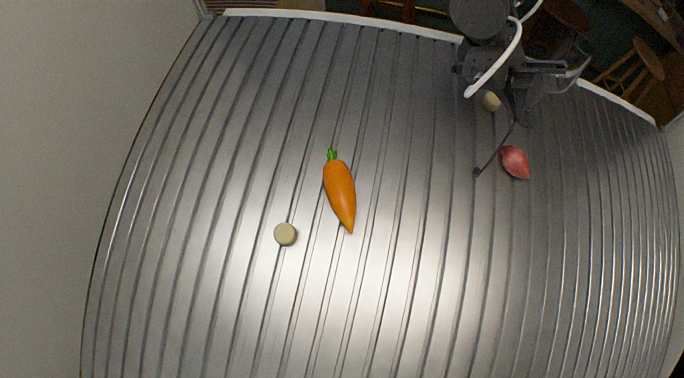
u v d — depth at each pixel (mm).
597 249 406
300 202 459
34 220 284
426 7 1534
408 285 411
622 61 1148
